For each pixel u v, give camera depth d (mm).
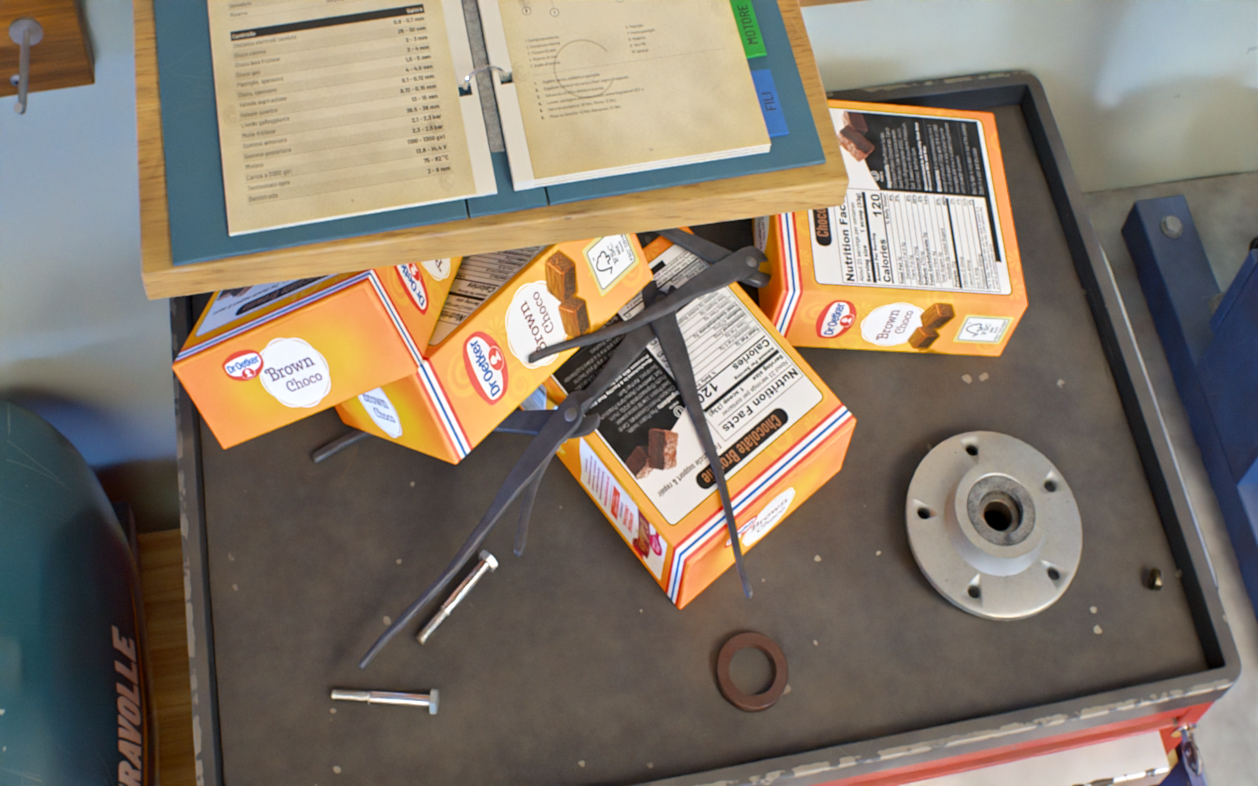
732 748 1040
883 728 1053
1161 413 1253
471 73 919
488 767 1024
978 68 1283
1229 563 1288
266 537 1084
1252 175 1469
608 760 1031
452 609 1062
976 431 1157
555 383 1082
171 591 1520
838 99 1258
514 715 1040
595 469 1080
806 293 1114
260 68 926
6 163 1148
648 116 923
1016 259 1152
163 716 1465
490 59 934
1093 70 1313
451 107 922
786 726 1049
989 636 1087
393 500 1102
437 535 1093
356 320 964
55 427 1422
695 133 920
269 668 1043
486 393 1011
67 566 1245
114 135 1149
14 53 1039
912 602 1094
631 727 1042
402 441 1052
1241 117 1405
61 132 1135
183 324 1129
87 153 1158
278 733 1024
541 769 1026
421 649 1056
